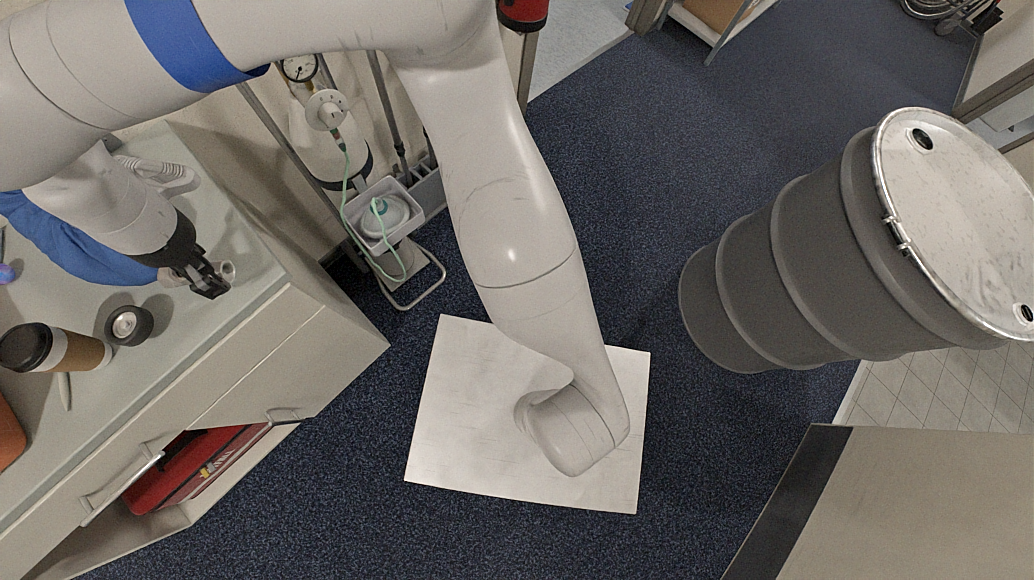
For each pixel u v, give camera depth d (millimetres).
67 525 476
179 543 995
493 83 229
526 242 232
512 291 247
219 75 163
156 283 485
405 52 170
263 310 529
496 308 265
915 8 2655
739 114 1857
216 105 630
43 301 454
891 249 643
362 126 975
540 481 628
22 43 139
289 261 692
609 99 1758
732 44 2056
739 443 1311
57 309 454
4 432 372
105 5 137
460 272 1388
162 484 817
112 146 533
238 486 1071
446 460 621
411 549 1085
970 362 1568
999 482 701
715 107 1847
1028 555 577
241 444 958
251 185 826
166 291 484
